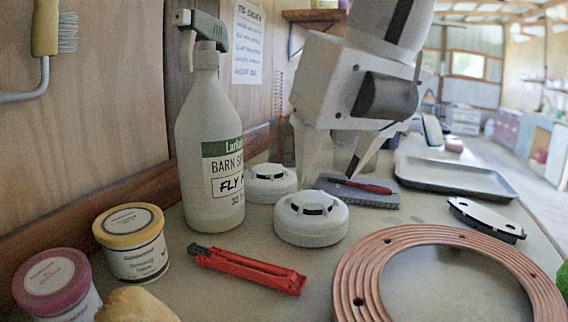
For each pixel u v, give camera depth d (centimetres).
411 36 19.3
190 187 30.7
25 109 17.6
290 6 75.3
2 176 15.8
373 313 18.9
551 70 324.2
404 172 56.0
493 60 562.0
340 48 18.6
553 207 203.1
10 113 16.1
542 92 362.0
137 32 29.4
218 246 30.4
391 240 28.9
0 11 12.1
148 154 35.3
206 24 26.5
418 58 21.2
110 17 24.9
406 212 39.4
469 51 577.5
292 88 25.0
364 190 44.5
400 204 42.1
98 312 12.8
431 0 18.0
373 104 20.6
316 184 46.6
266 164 45.7
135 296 13.4
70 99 22.6
